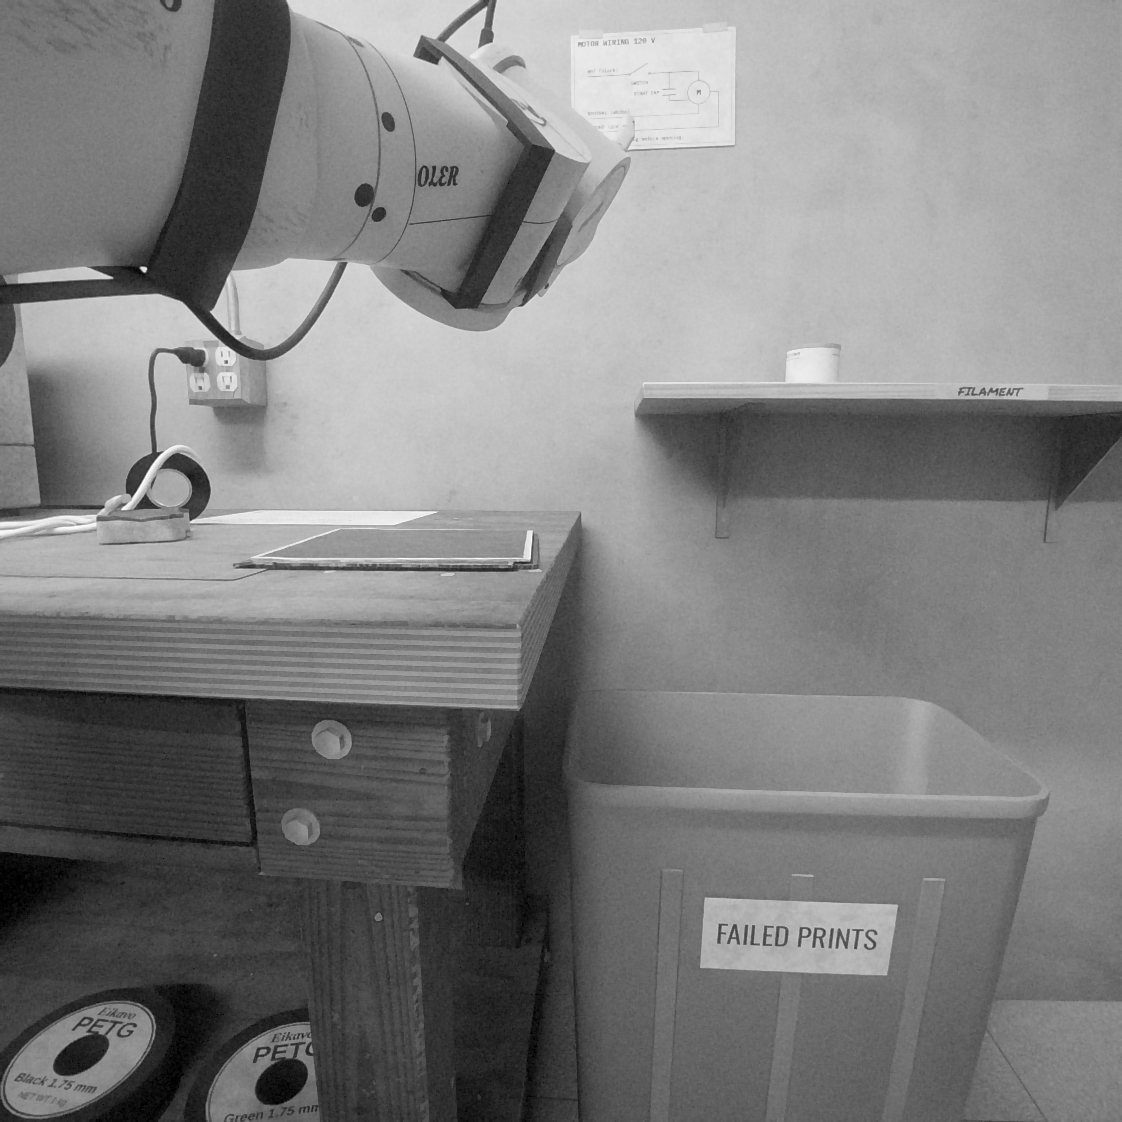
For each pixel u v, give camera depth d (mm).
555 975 1130
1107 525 927
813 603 983
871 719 864
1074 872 1019
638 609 1008
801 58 861
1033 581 950
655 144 895
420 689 301
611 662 1026
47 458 1052
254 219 177
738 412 857
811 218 895
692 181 900
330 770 367
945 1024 651
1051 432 913
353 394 991
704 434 956
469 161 234
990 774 704
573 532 749
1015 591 954
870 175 879
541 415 972
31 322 1016
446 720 358
